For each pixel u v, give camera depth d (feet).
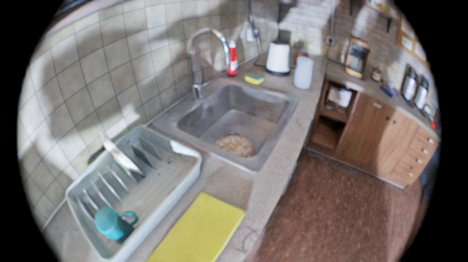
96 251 0.854
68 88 1.196
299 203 4.525
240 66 4.089
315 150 5.947
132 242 1.069
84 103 1.457
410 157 3.287
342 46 4.659
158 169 1.789
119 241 1.048
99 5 1.065
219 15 2.849
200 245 1.212
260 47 4.880
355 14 3.584
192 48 2.351
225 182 1.720
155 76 2.275
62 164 1.314
